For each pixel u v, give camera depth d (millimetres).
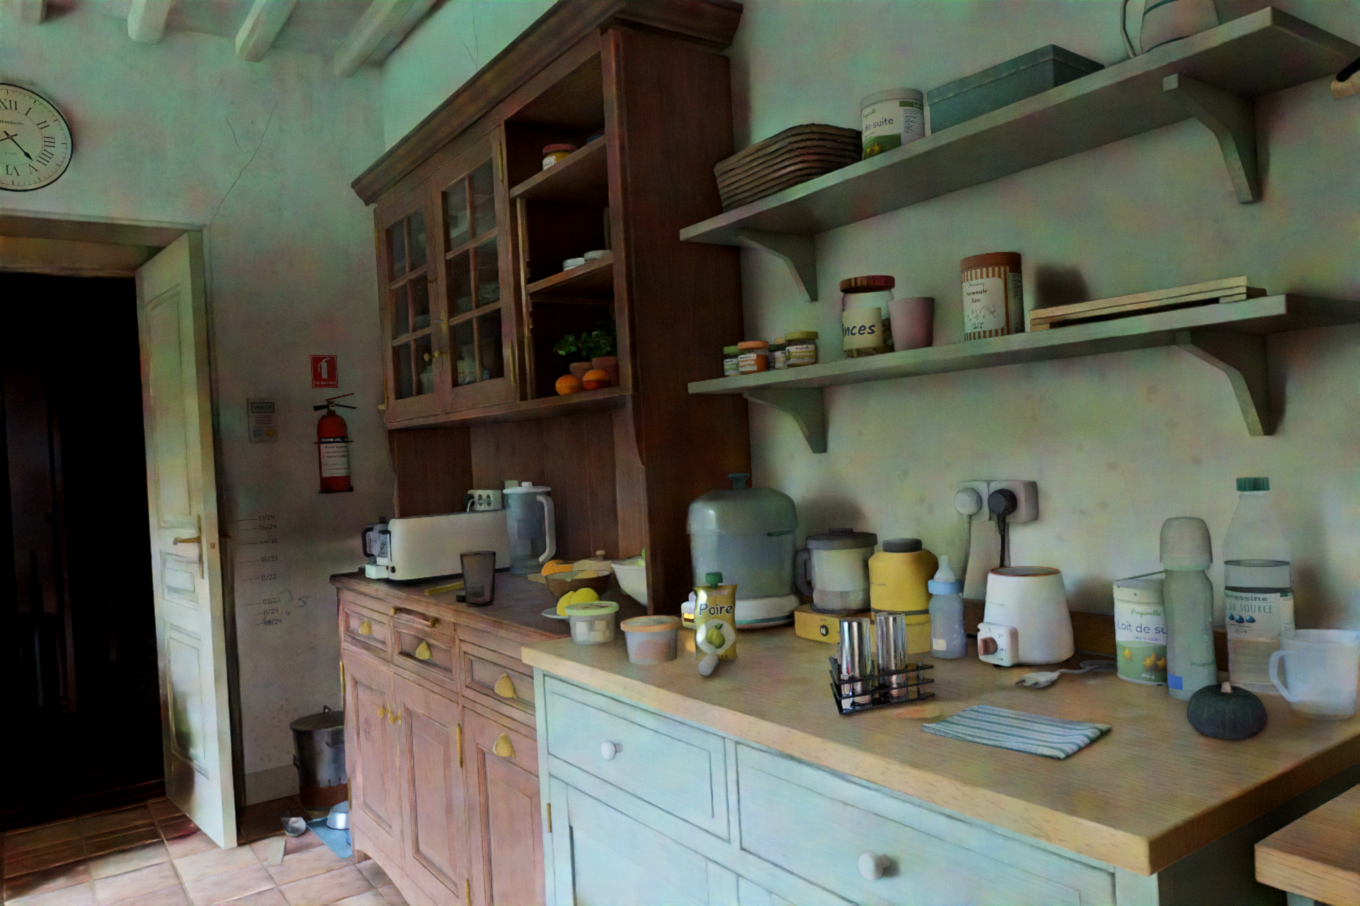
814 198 1618
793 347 1684
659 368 1936
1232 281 1078
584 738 1570
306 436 3746
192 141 3542
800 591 1788
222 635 3167
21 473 5487
